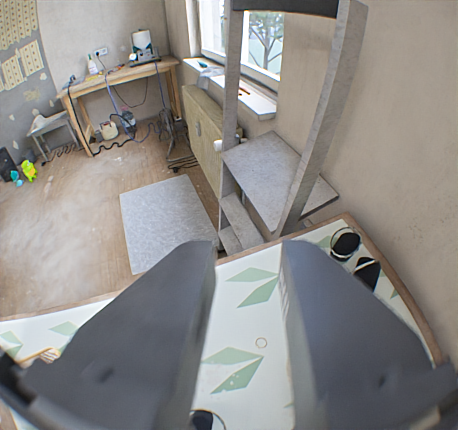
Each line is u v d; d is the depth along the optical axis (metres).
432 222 0.307
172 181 1.804
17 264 1.290
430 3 0.093
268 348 0.334
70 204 1.688
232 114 0.686
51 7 1.050
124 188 1.779
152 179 1.834
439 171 0.268
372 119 0.379
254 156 0.734
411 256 0.373
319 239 0.473
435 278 0.311
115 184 1.819
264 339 0.344
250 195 0.649
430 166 0.284
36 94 1.760
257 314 0.375
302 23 0.419
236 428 0.242
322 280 0.068
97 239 1.446
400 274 0.411
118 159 2.068
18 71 1.420
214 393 0.286
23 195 1.821
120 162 2.028
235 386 0.293
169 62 1.727
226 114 0.679
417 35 0.178
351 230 0.484
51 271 1.270
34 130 1.847
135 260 1.336
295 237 0.481
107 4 1.374
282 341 0.340
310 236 0.480
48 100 1.895
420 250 0.347
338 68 0.244
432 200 0.298
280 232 0.547
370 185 0.449
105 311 0.059
